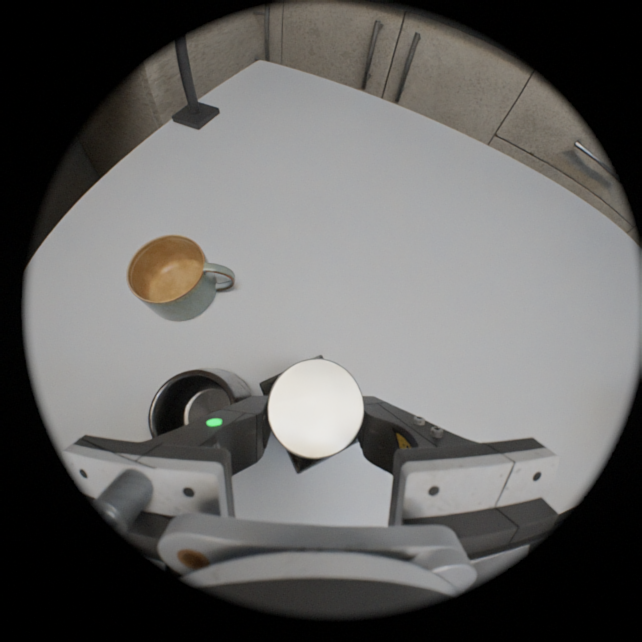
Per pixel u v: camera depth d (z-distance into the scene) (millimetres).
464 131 660
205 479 55
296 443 103
